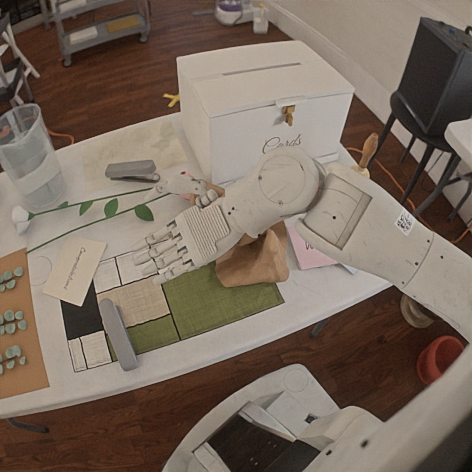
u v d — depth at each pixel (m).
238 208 0.417
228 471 0.527
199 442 0.798
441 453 0.077
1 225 0.653
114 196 0.683
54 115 2.026
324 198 0.388
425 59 1.109
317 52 2.452
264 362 1.243
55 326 0.542
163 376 0.520
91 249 0.629
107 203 0.657
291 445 0.404
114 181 0.727
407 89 1.294
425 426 0.099
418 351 1.261
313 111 0.637
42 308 0.558
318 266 0.625
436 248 0.338
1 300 0.556
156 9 3.109
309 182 0.375
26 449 0.949
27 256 0.615
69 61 2.367
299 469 0.344
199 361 0.531
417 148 1.854
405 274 0.351
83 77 2.292
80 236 0.647
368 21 1.798
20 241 0.633
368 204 0.371
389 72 1.842
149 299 0.582
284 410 0.807
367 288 0.609
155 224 0.670
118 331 0.510
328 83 0.620
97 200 0.675
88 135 1.899
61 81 2.280
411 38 1.543
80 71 2.351
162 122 0.840
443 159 1.676
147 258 0.515
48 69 2.419
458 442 0.072
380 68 1.902
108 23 2.519
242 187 0.413
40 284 0.584
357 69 2.101
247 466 0.475
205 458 0.669
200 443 0.796
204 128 0.612
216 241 0.462
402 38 1.608
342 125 0.702
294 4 2.456
